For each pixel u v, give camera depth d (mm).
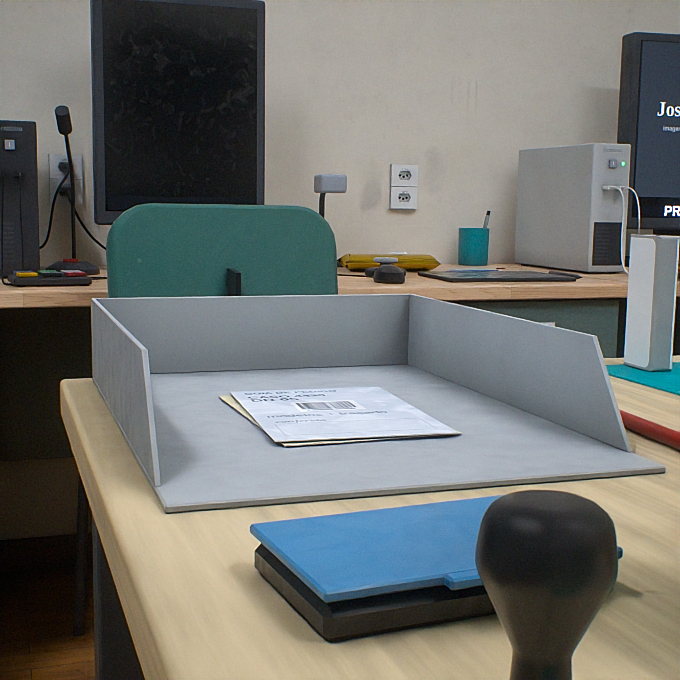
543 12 2745
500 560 218
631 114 2595
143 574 372
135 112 2193
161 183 2229
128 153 2200
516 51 2735
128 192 2211
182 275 1668
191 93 2223
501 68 2728
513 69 2739
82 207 2434
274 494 462
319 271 1755
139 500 464
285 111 2558
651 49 2582
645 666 304
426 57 2657
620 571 383
